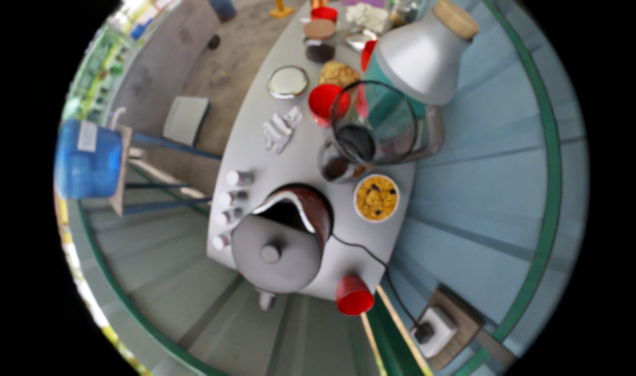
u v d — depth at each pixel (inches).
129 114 21.64
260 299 7.41
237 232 7.00
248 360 6.72
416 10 9.81
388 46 5.34
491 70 8.05
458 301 7.43
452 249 11.29
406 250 18.98
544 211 2.99
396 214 15.76
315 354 9.54
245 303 14.28
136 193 23.89
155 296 7.83
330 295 15.37
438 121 6.16
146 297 6.69
